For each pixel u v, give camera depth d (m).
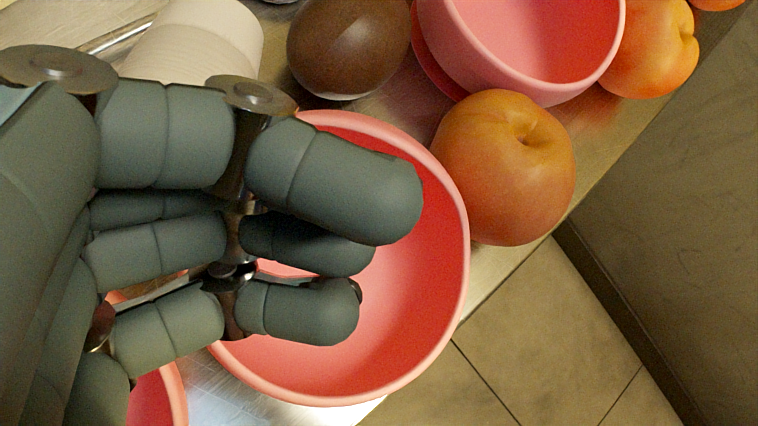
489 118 0.241
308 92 0.286
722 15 0.453
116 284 0.093
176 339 0.102
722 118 0.794
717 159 0.846
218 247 0.102
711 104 0.796
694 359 1.190
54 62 0.053
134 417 0.212
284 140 0.068
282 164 0.068
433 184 0.238
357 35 0.238
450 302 0.231
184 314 0.102
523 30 0.338
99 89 0.053
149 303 0.101
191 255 0.099
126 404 0.092
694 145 0.869
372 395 0.201
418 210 0.072
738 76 0.728
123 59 0.255
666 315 1.186
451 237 0.241
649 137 0.940
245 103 0.067
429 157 0.207
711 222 0.933
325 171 0.068
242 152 0.069
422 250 0.261
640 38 0.302
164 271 0.099
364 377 0.230
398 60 0.262
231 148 0.067
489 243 0.261
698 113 0.826
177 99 0.061
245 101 0.068
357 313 0.110
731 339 1.053
